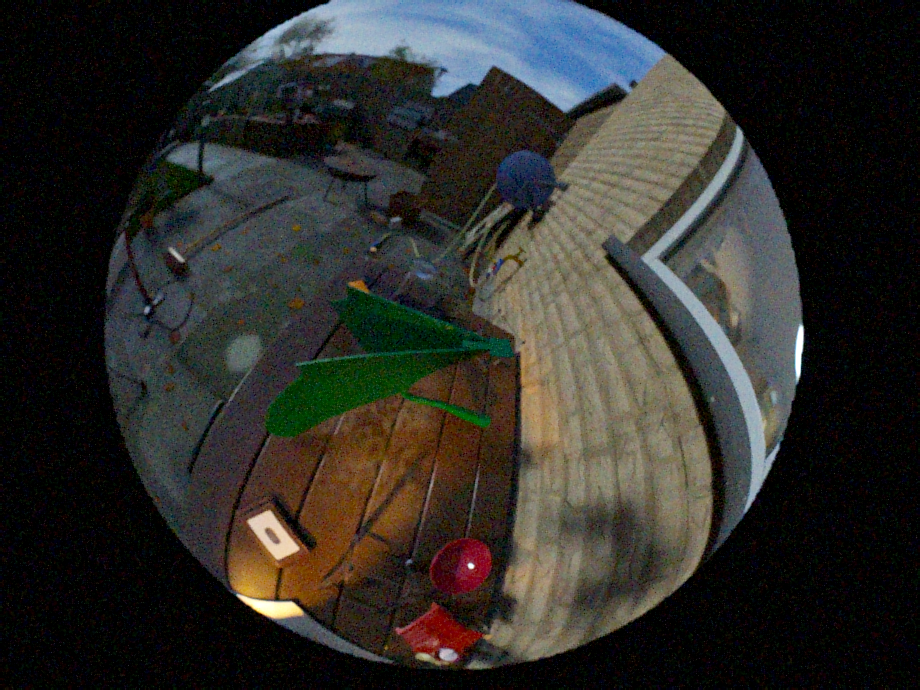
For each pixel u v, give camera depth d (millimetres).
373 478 281
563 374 514
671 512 115
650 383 280
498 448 426
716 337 211
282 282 982
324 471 249
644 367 306
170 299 478
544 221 1144
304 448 254
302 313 387
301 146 2083
